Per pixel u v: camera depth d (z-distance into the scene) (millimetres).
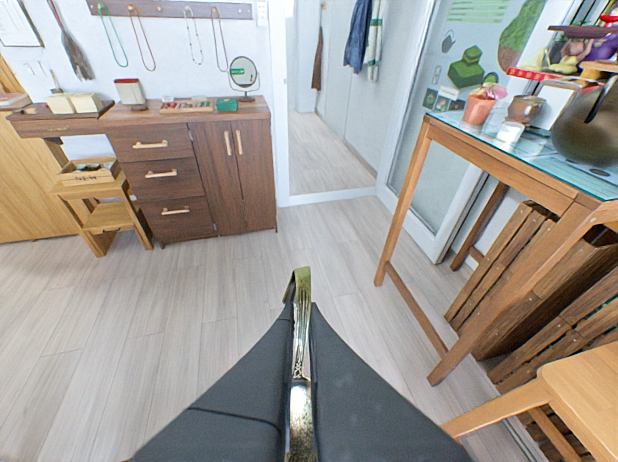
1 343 1310
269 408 71
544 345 954
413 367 1255
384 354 1300
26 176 1595
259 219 1859
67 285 1589
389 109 2292
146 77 1496
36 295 1530
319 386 82
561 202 596
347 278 1671
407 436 62
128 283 1609
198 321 1419
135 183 1483
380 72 2353
